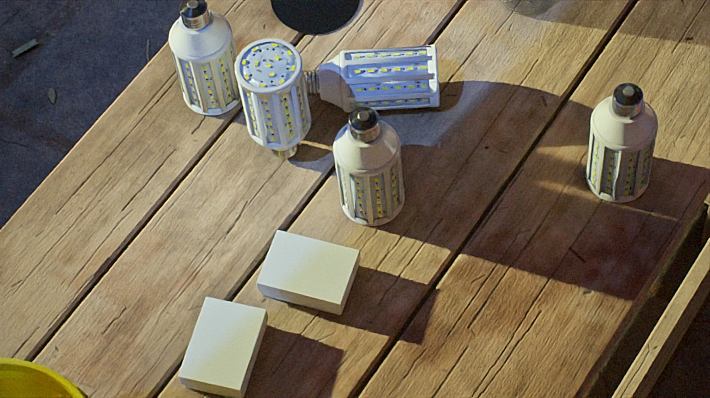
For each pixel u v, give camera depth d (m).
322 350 1.354
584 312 1.366
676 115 1.481
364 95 1.457
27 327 1.377
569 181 1.443
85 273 1.406
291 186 1.450
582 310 1.367
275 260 1.377
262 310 1.349
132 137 1.489
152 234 1.426
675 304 1.810
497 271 1.393
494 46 1.534
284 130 1.394
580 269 1.391
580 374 1.333
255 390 1.335
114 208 1.444
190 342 1.334
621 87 1.339
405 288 1.386
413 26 1.551
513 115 1.487
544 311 1.368
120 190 1.455
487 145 1.469
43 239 1.428
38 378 1.144
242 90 1.363
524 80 1.510
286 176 1.457
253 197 1.445
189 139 1.485
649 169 1.407
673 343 1.832
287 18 1.557
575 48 1.529
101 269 1.409
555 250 1.403
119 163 1.472
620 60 1.519
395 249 1.409
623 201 1.425
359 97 1.456
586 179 1.440
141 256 1.413
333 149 1.366
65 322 1.381
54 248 1.422
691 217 1.422
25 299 1.393
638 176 1.396
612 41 1.533
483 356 1.346
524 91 1.502
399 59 1.456
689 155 1.454
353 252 1.379
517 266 1.395
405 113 1.493
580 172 1.448
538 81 1.508
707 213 2.170
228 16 1.568
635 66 1.515
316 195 1.445
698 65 1.513
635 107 1.333
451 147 1.469
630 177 1.397
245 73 1.358
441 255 1.403
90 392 1.338
